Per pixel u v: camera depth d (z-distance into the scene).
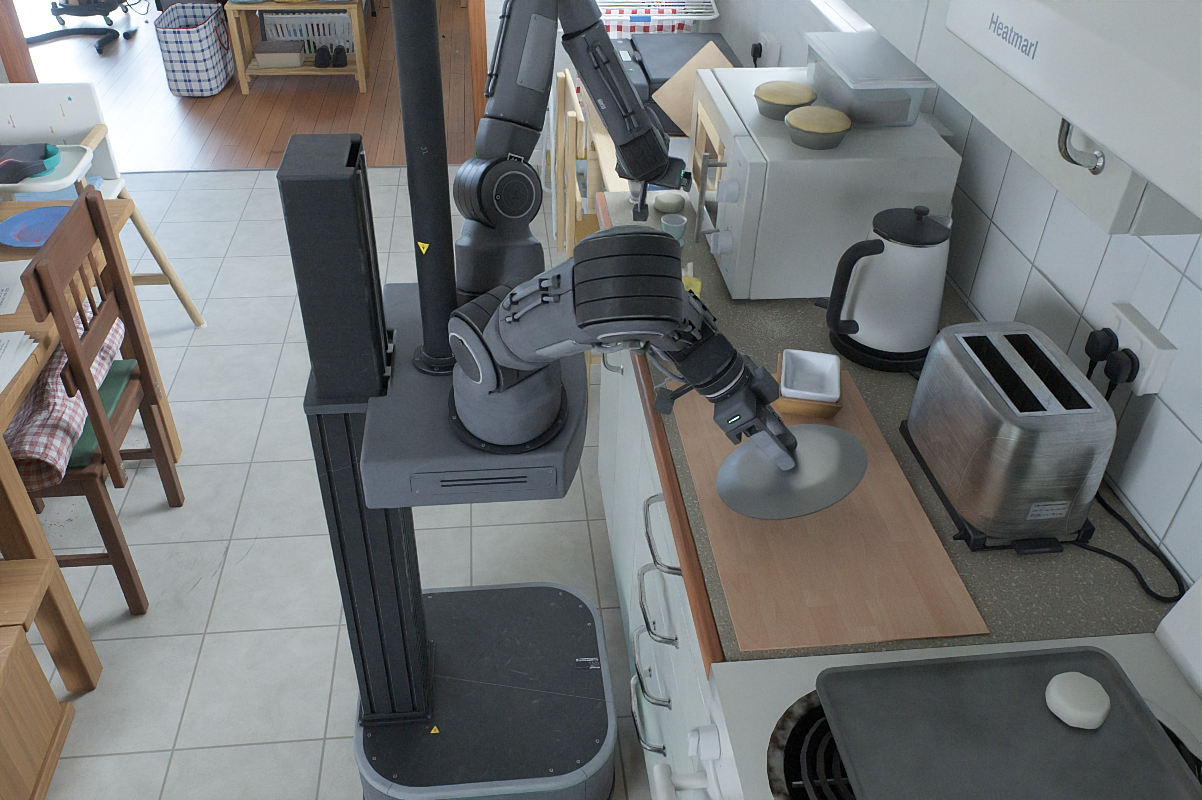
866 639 1.129
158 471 2.509
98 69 5.330
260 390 3.010
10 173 2.379
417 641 1.706
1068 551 1.255
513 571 2.428
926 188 1.620
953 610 1.167
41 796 1.899
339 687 2.142
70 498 2.605
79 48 5.610
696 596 1.181
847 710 1.031
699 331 1.091
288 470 2.714
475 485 1.273
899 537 1.264
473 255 1.465
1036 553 1.221
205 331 3.269
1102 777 0.974
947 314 1.718
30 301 1.786
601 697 1.837
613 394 2.135
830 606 1.168
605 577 2.419
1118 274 1.319
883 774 0.971
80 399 2.073
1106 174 0.817
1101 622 1.161
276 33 5.677
